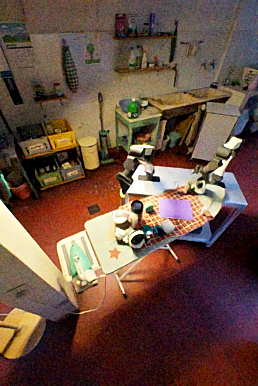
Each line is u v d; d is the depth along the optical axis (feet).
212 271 5.716
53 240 6.413
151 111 8.211
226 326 4.715
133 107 7.303
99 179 8.775
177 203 4.038
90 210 7.395
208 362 4.224
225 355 4.315
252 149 10.910
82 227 6.814
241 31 8.741
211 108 8.066
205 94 10.544
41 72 6.335
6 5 4.970
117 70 7.219
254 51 9.992
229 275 5.635
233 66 10.018
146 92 8.818
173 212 3.855
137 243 3.194
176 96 9.663
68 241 3.414
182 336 4.557
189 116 10.140
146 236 3.191
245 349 4.396
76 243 3.387
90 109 8.077
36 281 2.544
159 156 10.247
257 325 4.738
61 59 6.351
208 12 7.633
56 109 7.403
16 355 4.206
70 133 6.910
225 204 4.460
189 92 9.904
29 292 2.624
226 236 6.621
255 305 5.063
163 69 8.416
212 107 8.153
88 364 4.173
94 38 6.380
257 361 4.247
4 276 2.084
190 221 3.735
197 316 4.862
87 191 8.179
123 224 3.665
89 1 5.692
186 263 5.887
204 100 8.969
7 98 6.385
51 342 4.440
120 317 4.823
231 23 8.465
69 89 7.123
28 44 5.690
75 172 8.340
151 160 3.723
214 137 8.520
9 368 4.109
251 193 8.228
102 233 3.510
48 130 7.453
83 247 3.331
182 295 5.219
